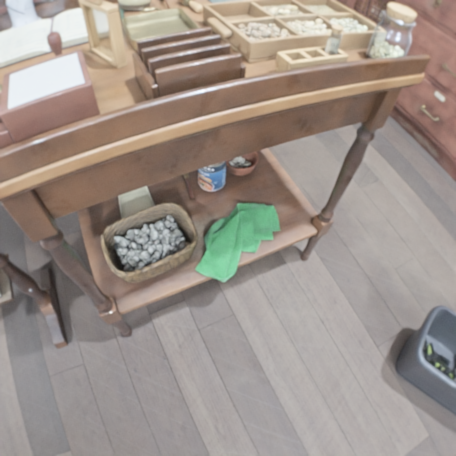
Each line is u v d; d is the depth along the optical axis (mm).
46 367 900
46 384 871
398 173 1415
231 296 1064
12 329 954
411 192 1354
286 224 966
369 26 534
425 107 1401
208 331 997
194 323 1009
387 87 486
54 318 945
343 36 486
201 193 1017
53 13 1399
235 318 1023
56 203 434
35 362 904
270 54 464
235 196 1016
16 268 765
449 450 782
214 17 500
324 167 1404
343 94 457
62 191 422
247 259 898
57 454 762
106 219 951
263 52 456
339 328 1014
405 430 830
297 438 828
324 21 520
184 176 1037
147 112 344
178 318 1015
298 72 390
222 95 371
